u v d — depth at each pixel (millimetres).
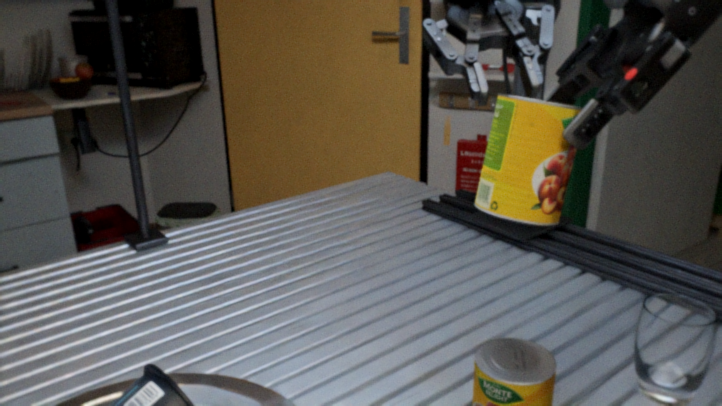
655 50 459
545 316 855
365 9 2492
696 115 2685
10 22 2698
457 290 930
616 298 899
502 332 821
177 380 540
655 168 2612
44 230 2505
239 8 2706
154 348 797
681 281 911
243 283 963
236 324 849
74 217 2951
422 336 826
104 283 971
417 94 2527
